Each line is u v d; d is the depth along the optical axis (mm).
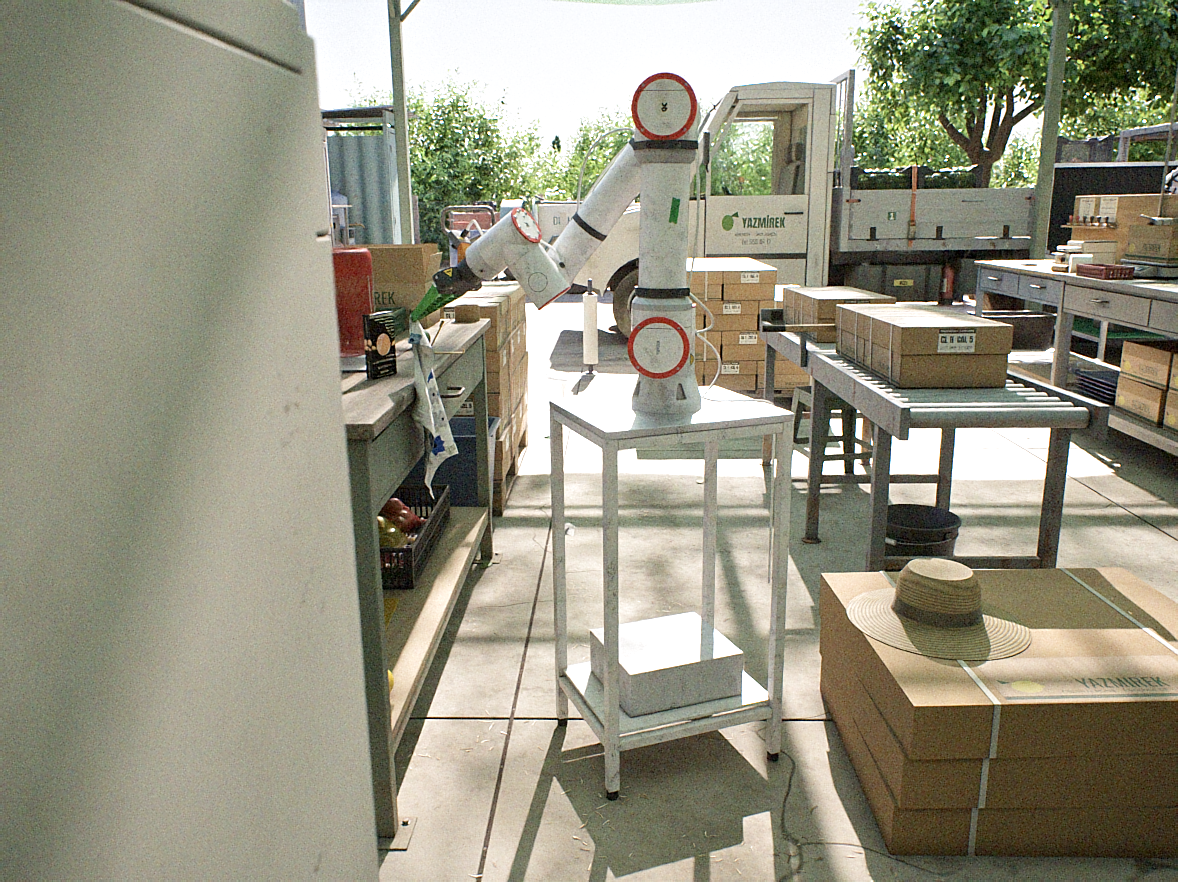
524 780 2055
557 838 1864
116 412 186
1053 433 2521
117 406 187
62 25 169
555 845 1844
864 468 4429
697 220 1736
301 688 295
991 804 1764
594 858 1806
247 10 254
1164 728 1726
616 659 1905
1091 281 4680
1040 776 1749
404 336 2772
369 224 11016
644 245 1765
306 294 301
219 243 235
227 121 241
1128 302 4388
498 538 3560
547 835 1874
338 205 9685
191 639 219
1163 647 1915
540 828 1895
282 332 279
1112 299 4529
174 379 211
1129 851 1784
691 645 2114
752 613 2877
